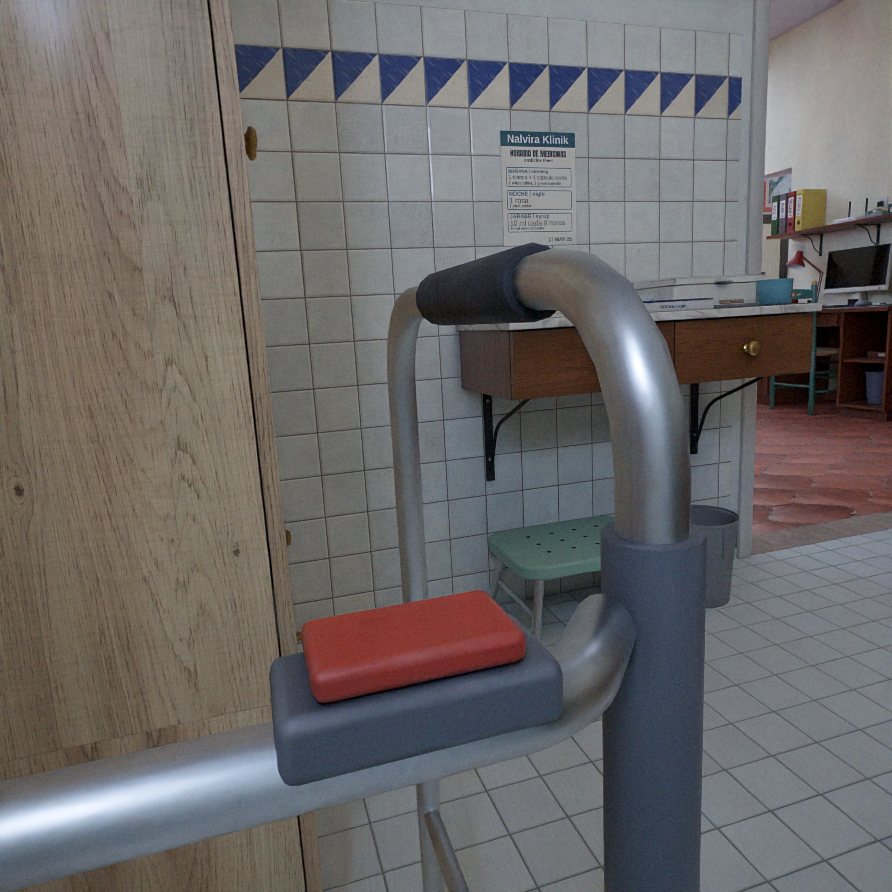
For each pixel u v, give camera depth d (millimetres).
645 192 1759
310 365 1568
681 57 1727
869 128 4697
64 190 574
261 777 145
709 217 1831
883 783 1080
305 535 1632
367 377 1614
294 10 1434
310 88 1469
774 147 5523
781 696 1334
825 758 1146
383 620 163
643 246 1784
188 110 593
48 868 134
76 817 135
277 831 734
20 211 567
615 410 212
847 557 2033
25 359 586
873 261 4628
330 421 1604
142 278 604
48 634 629
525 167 1646
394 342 528
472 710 150
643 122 1724
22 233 570
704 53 1745
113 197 586
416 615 165
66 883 673
